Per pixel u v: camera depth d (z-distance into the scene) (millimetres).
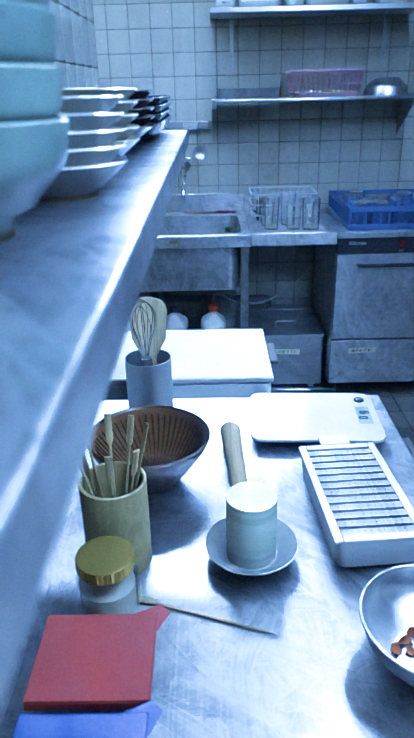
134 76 2990
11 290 204
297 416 1071
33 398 132
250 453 999
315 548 791
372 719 577
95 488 766
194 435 941
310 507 868
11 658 95
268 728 571
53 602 718
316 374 3091
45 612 704
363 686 608
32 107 239
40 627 685
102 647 565
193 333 1439
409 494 890
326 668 628
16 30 225
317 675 621
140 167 517
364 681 613
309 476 849
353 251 2737
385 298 2827
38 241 270
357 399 1117
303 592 723
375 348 2929
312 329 3063
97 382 170
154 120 731
